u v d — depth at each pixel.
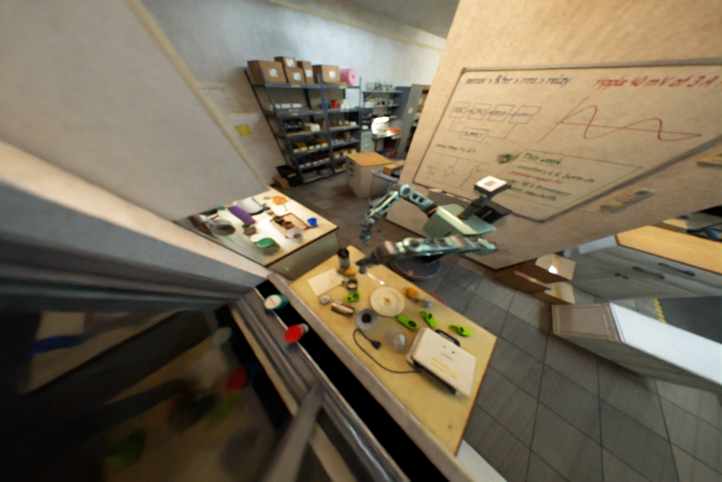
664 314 1.454
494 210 0.864
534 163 0.924
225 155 0.405
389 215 2.251
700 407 1.026
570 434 0.936
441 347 0.643
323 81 2.218
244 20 1.624
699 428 0.961
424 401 0.584
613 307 1.131
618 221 0.886
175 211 0.419
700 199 0.685
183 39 1.480
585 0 0.552
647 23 0.521
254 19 1.659
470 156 1.100
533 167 0.939
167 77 0.274
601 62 0.603
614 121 0.675
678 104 0.575
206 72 1.694
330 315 0.798
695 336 1.006
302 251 1.040
